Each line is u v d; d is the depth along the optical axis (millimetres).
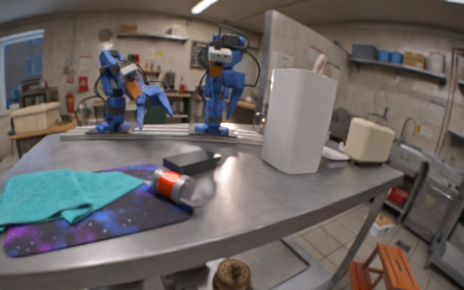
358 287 888
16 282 140
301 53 2027
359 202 400
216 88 367
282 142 424
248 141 629
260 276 951
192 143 582
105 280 188
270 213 284
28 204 220
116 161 418
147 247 206
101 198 272
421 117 1667
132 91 415
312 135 400
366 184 428
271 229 268
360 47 2037
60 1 1953
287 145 412
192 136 603
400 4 1084
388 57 1749
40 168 358
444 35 922
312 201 326
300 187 373
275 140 446
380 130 519
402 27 1437
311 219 311
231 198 315
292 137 398
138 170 376
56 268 159
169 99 4238
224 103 534
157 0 2626
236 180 377
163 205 277
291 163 420
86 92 3433
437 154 1538
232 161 469
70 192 252
